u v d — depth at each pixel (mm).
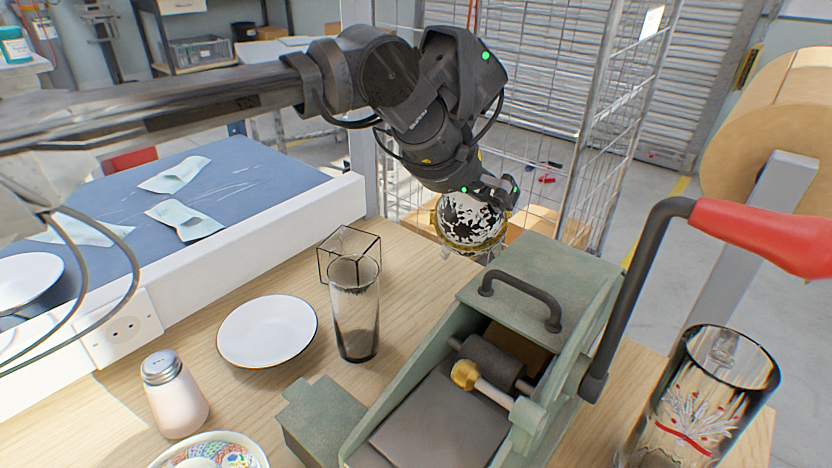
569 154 3350
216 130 3651
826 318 1937
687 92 2880
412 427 399
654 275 2166
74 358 546
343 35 345
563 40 3268
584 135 1157
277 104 303
